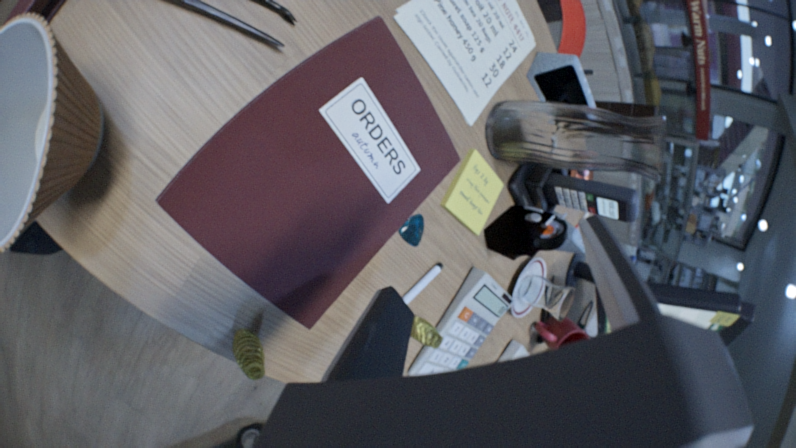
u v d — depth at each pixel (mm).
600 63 1180
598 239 76
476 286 367
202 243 170
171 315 175
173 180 148
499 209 395
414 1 228
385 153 244
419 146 264
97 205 121
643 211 1800
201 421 1000
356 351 93
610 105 394
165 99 137
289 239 212
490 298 393
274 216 200
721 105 2516
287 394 67
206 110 160
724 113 2555
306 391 65
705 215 4072
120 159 127
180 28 124
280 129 185
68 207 102
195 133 160
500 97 340
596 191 328
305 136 198
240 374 1108
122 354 725
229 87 165
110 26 84
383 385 55
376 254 287
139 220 147
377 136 235
